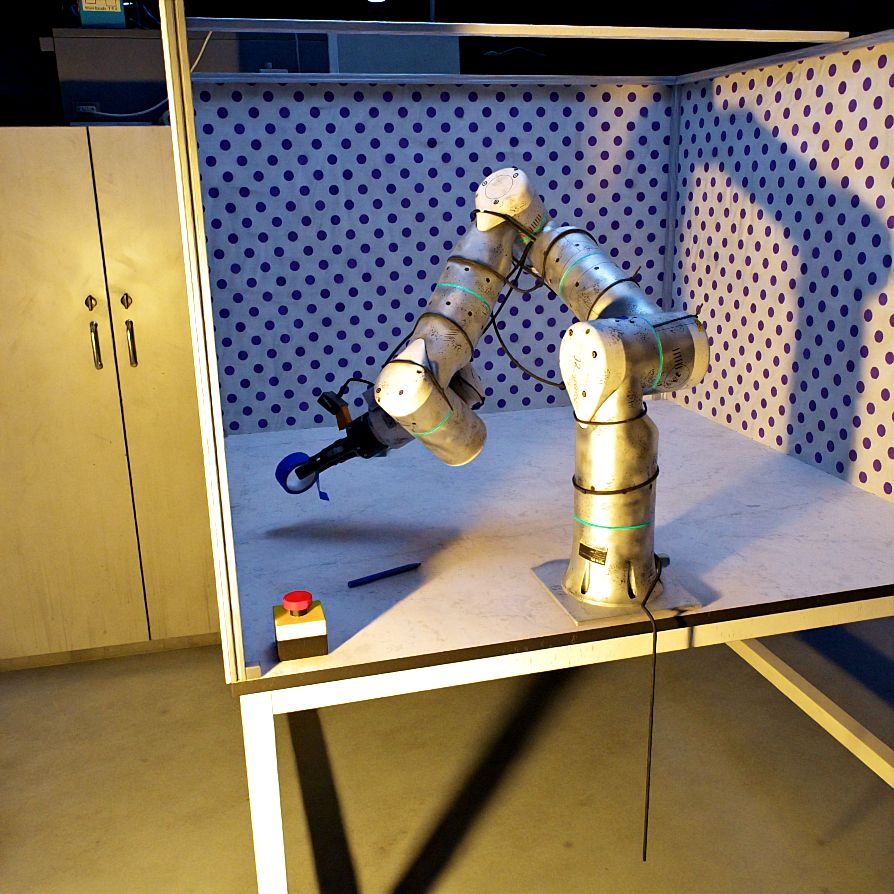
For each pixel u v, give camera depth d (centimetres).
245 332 234.6
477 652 130.3
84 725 240.9
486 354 253.0
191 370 255.0
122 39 279.5
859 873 185.0
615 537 137.8
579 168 245.8
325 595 146.9
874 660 264.9
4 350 242.1
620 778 215.5
